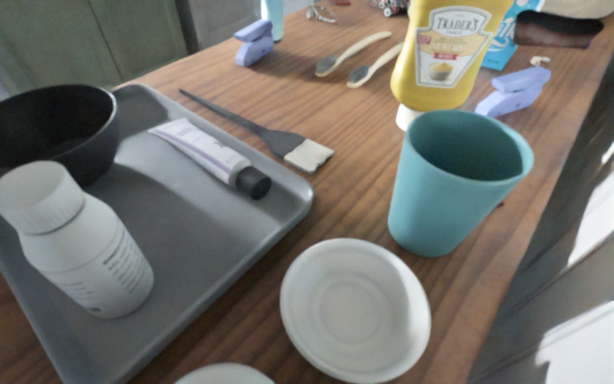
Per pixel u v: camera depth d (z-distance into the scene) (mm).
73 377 163
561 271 226
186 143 276
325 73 403
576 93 365
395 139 314
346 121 336
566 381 144
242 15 2084
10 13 1258
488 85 380
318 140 315
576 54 431
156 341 170
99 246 153
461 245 230
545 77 320
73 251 145
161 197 261
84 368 174
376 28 506
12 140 270
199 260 220
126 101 361
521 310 254
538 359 180
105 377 171
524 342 212
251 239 231
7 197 128
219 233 235
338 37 485
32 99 277
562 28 329
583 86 375
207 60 440
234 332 191
